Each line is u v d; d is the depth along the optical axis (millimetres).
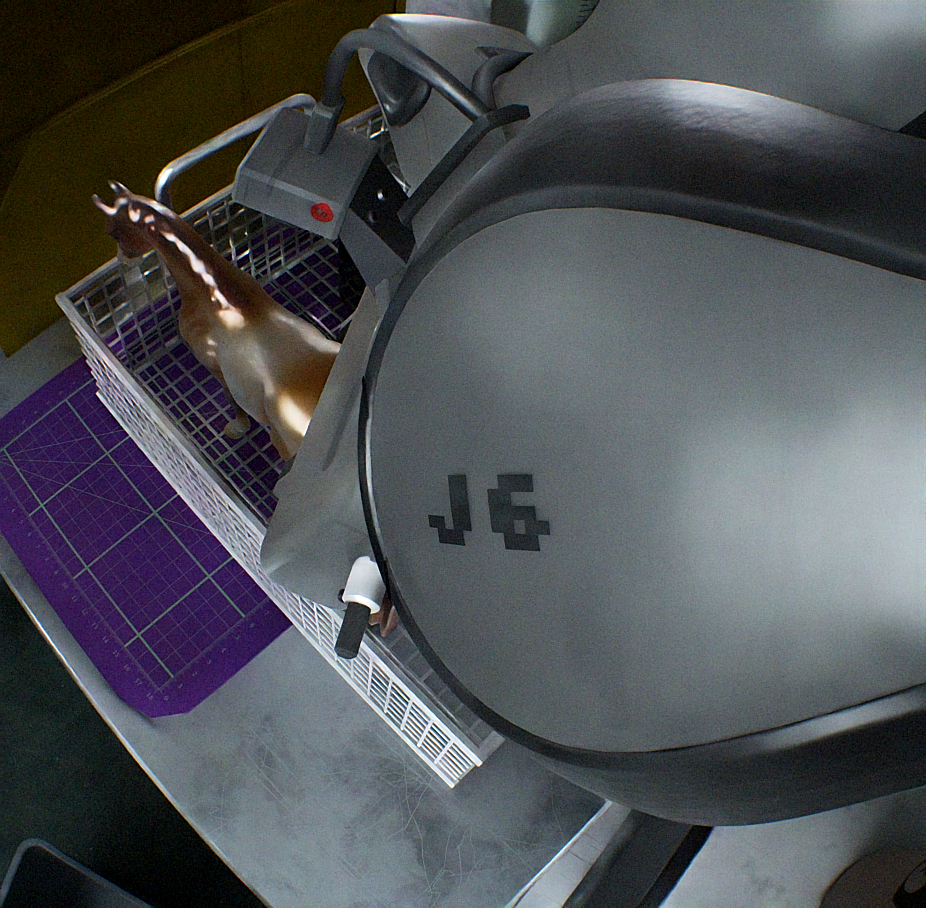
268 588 432
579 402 80
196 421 476
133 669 408
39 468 452
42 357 489
